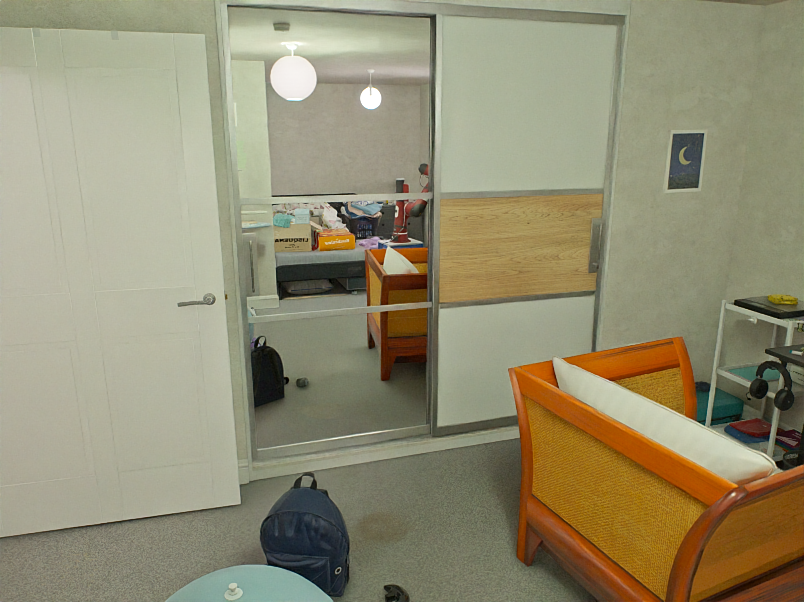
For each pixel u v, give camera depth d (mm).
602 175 3302
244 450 3043
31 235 2384
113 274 2492
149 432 2689
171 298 2571
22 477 2604
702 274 3638
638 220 3410
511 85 3025
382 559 2517
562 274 3376
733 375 3202
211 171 2485
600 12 3044
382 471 3179
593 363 2560
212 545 2606
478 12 2874
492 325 3324
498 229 3193
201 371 2682
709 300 3703
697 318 3709
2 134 2277
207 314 2623
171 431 2712
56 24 2383
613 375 2583
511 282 3293
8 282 2405
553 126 3146
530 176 3176
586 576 2136
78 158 2361
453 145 3011
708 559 1814
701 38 3250
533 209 3226
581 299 3455
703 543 1702
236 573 1560
